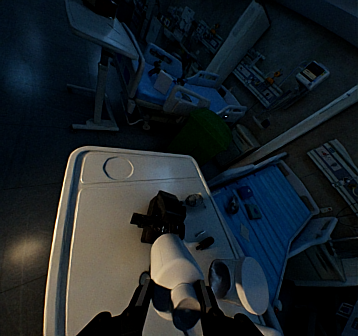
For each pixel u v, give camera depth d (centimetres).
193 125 121.7
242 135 197.2
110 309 17.1
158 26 361.3
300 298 170.5
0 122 87.3
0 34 124.1
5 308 49.6
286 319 136.1
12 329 47.1
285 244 113.5
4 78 104.5
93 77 176.8
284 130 191.4
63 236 18.6
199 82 231.0
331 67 146.7
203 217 36.9
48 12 203.4
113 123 139.2
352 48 129.9
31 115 103.2
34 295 57.6
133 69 101.5
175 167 41.8
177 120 166.6
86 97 149.7
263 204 132.4
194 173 45.7
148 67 155.8
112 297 18.0
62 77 144.7
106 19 92.7
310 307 140.7
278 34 185.3
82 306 15.8
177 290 10.8
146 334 17.6
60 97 129.1
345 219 146.8
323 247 131.3
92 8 85.6
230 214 91.8
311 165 171.0
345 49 134.6
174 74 198.1
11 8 155.5
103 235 21.7
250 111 229.5
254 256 81.7
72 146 110.3
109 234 22.3
